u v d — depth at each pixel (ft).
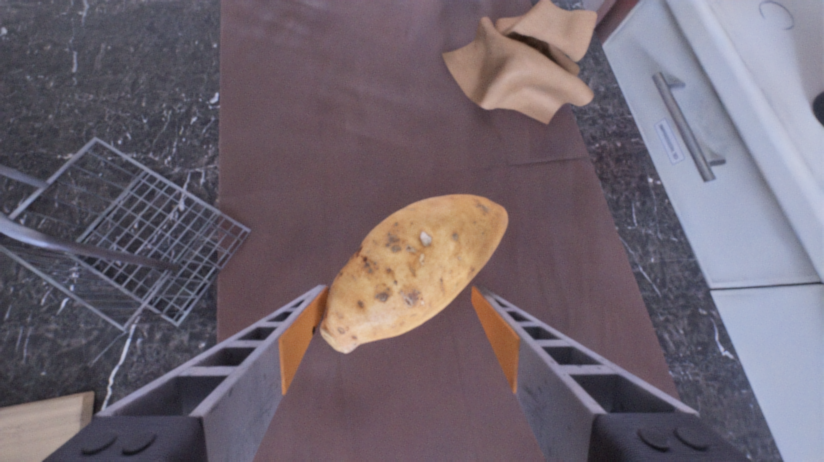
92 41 1.135
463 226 0.428
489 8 1.376
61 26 1.142
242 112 1.102
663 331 1.007
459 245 0.419
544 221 1.084
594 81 1.307
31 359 0.821
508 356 0.334
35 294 0.868
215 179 1.020
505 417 0.884
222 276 0.928
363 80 1.193
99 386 0.817
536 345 0.286
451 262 0.417
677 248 1.104
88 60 1.110
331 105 1.145
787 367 1.146
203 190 1.005
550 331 0.319
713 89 1.250
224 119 1.087
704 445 0.166
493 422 0.877
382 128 1.136
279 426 0.826
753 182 1.167
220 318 0.892
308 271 0.956
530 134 1.190
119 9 1.190
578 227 1.089
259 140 1.075
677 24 1.347
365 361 0.894
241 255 0.951
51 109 1.040
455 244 0.417
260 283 0.932
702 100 1.295
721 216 1.289
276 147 1.073
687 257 1.097
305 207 1.017
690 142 1.260
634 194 1.156
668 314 1.026
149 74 1.116
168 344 0.862
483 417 0.879
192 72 1.135
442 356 0.918
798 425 1.139
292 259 0.962
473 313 0.965
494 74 1.144
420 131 1.148
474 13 1.358
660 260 1.083
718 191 1.287
